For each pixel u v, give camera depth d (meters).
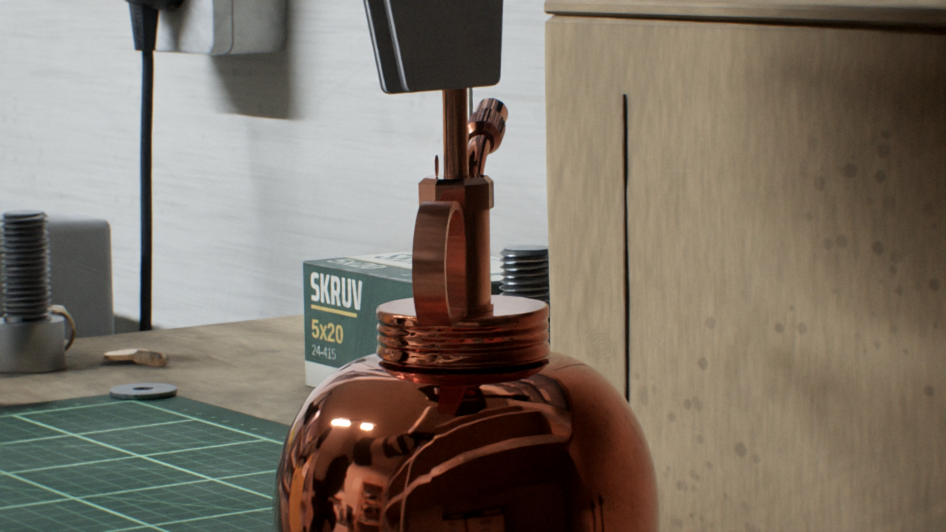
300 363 1.150
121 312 1.543
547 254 0.982
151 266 1.380
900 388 0.646
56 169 1.595
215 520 0.836
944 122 0.629
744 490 0.691
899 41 0.638
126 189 1.525
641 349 0.718
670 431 0.712
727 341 0.692
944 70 0.628
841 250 0.657
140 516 0.843
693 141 0.695
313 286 1.079
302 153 1.368
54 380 1.114
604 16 0.720
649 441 0.719
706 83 0.690
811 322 0.668
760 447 0.686
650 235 0.711
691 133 0.696
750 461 0.689
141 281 1.379
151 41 1.370
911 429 0.644
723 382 0.694
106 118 1.538
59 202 1.595
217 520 0.836
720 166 0.689
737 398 0.691
